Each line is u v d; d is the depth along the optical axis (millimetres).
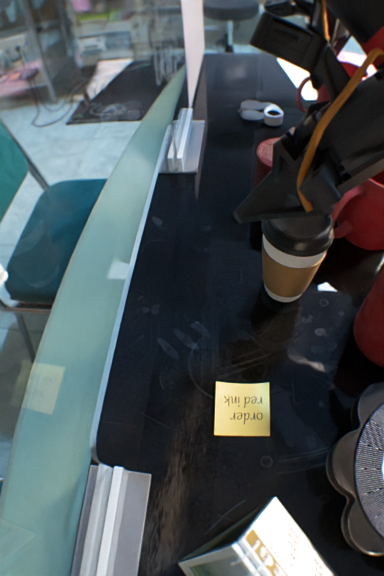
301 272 329
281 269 333
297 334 369
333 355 353
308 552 219
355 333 356
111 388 352
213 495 291
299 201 263
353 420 285
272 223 311
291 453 305
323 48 193
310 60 197
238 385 344
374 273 403
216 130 582
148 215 478
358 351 353
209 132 580
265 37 200
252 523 184
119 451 317
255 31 201
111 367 364
